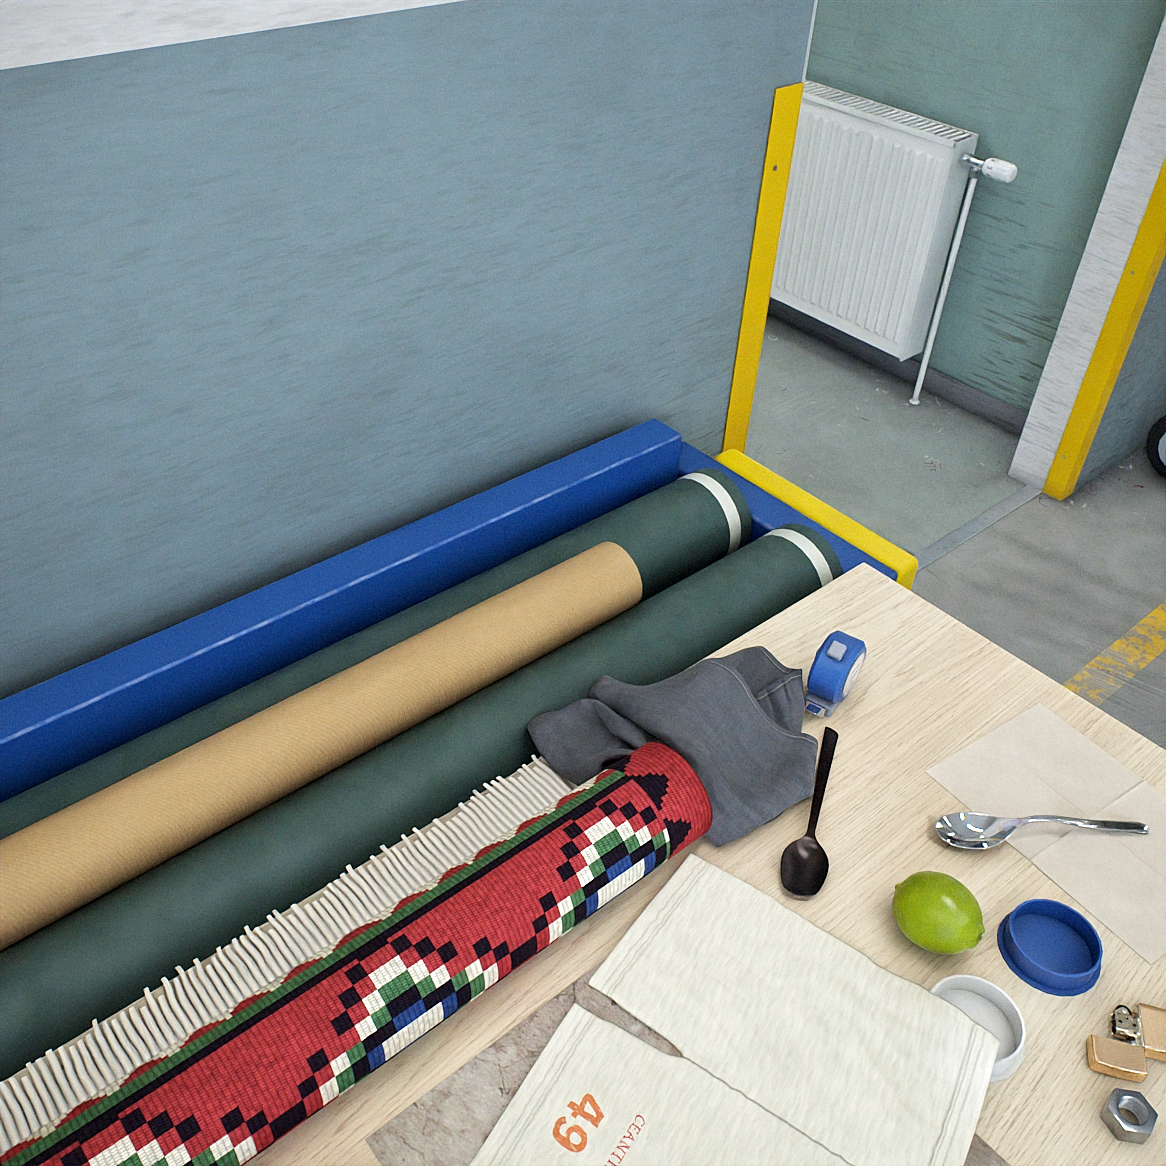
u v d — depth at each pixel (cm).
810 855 96.6
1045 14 259.0
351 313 113.5
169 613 117.8
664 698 102.8
